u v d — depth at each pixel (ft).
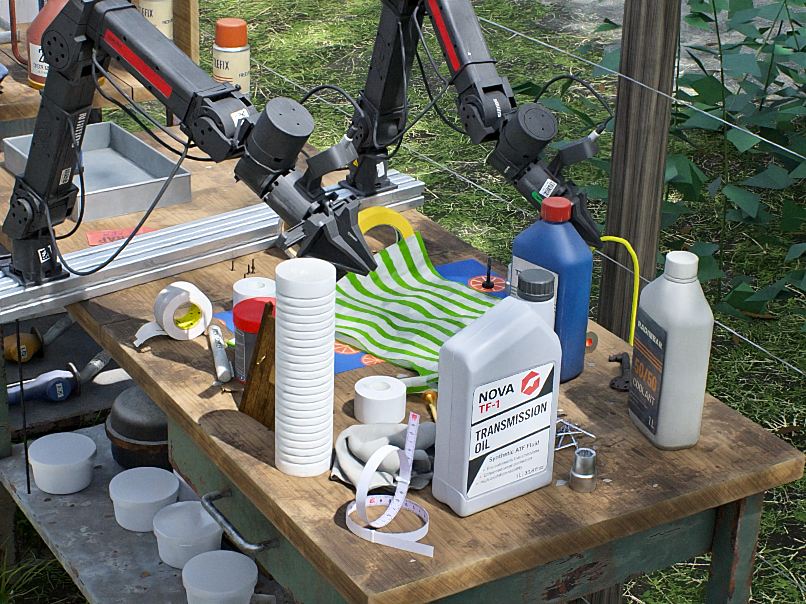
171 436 7.214
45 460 9.471
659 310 6.376
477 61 7.676
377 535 5.841
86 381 11.865
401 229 7.830
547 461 6.188
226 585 8.402
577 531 5.998
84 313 7.550
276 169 6.336
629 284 8.080
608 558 6.504
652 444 6.577
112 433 9.719
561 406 6.843
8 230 7.367
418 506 6.022
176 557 8.867
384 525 5.963
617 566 6.552
